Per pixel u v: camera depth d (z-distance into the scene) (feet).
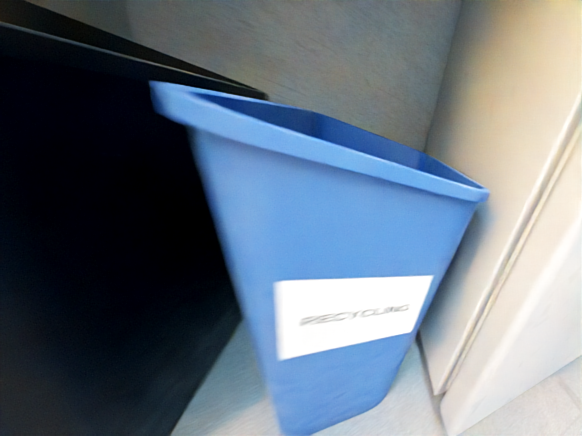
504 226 0.739
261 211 0.353
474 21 1.232
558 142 0.584
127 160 0.412
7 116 0.265
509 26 0.882
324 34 1.347
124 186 0.417
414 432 0.979
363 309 0.591
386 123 1.774
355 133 1.142
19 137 0.278
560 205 0.546
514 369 0.843
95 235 0.386
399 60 1.606
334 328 0.577
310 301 0.491
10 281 0.306
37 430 0.396
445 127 1.448
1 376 0.334
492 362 0.710
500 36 0.938
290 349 0.542
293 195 0.359
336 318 0.560
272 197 0.347
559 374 1.638
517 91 0.774
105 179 0.383
